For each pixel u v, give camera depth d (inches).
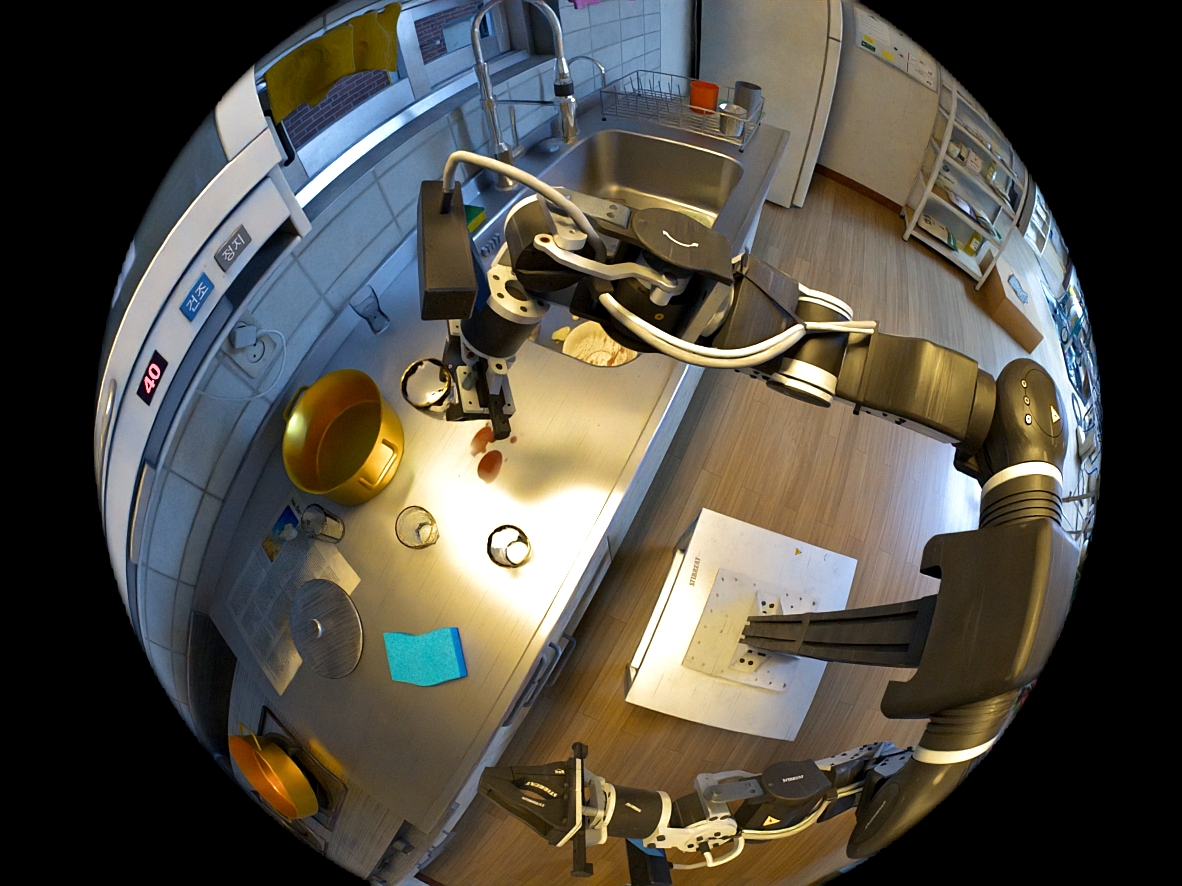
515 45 29.00
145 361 5.50
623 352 33.00
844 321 11.17
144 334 5.09
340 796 14.05
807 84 47.92
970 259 68.69
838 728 39.76
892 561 48.78
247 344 17.50
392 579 19.83
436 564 20.14
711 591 32.34
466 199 31.15
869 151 70.43
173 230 4.68
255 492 22.10
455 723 16.68
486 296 11.51
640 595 50.25
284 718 16.48
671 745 41.81
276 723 16.16
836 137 73.07
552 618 18.77
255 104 4.68
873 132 64.55
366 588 19.62
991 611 5.55
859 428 57.33
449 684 17.58
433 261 8.47
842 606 30.98
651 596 50.12
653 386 23.55
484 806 38.04
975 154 39.99
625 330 12.06
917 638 9.49
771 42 42.78
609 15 30.03
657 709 28.91
